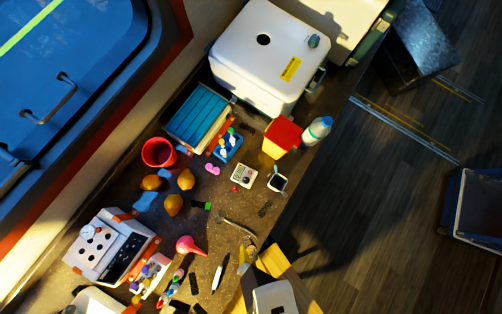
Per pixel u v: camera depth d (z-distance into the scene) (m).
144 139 0.738
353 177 1.737
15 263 0.567
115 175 0.708
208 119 0.711
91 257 0.620
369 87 1.923
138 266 0.690
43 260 0.631
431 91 1.958
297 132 0.629
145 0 0.501
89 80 0.524
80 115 0.517
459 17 2.163
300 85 0.641
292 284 0.873
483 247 1.507
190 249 0.675
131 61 0.555
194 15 0.635
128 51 0.548
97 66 0.533
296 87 0.639
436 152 1.834
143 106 0.664
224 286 0.698
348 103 1.875
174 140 0.788
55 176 0.513
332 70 0.895
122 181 0.745
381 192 1.727
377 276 1.591
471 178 1.609
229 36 0.660
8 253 0.529
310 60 0.662
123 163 0.709
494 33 2.150
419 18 1.683
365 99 1.894
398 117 1.879
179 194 0.749
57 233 0.646
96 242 0.616
